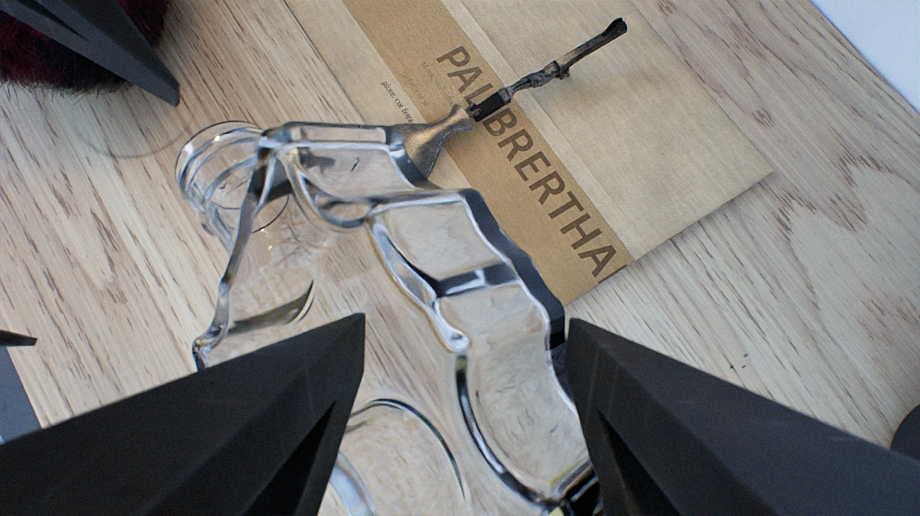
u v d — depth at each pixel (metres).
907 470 0.052
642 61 0.328
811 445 0.056
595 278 0.289
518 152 0.308
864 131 0.326
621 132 0.314
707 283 0.295
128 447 0.052
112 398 0.266
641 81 0.324
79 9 0.110
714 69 0.334
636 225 0.298
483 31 0.329
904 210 0.312
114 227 0.290
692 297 0.293
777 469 0.052
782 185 0.314
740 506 0.050
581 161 0.308
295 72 0.320
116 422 0.057
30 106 0.307
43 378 0.267
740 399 0.067
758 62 0.336
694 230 0.303
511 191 0.301
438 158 0.304
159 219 0.292
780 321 0.291
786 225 0.307
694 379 0.073
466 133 0.310
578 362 0.097
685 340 0.286
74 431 0.054
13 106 0.306
